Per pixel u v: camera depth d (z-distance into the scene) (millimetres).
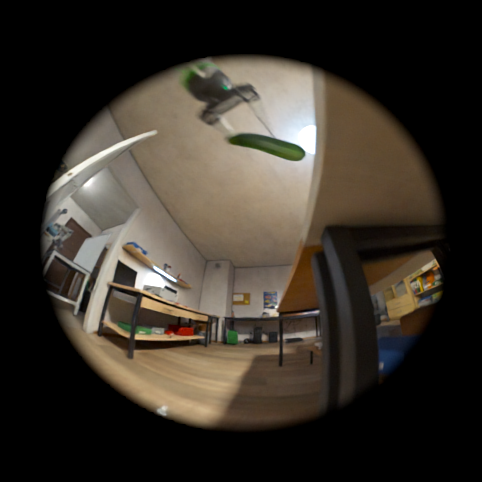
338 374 117
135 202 1660
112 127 815
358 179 127
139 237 1773
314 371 705
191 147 1479
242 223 2832
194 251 3596
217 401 358
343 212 181
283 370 866
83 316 958
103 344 579
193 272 3420
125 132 1018
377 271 423
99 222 2673
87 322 654
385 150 80
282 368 926
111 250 1257
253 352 1783
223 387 541
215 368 924
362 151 94
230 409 293
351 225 203
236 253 3861
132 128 1006
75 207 1882
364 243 183
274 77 632
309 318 3226
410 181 97
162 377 500
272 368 956
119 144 522
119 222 2738
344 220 195
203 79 115
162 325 1899
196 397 366
